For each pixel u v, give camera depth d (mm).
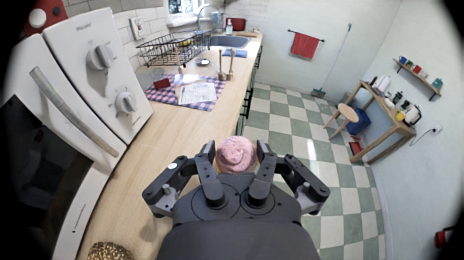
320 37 1285
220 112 299
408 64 518
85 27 60
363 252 468
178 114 286
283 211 56
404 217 387
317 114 1713
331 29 1140
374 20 752
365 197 849
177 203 60
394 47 711
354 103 1660
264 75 2025
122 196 144
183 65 466
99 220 101
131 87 183
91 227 86
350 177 1032
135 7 313
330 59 1471
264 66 1894
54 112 52
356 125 1339
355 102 1634
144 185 167
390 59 825
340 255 520
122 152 183
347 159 1193
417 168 436
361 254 461
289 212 55
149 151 212
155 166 194
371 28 854
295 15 1169
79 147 93
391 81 865
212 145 142
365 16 785
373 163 1068
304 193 74
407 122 576
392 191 660
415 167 462
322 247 609
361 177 1018
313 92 1936
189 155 218
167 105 306
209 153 124
